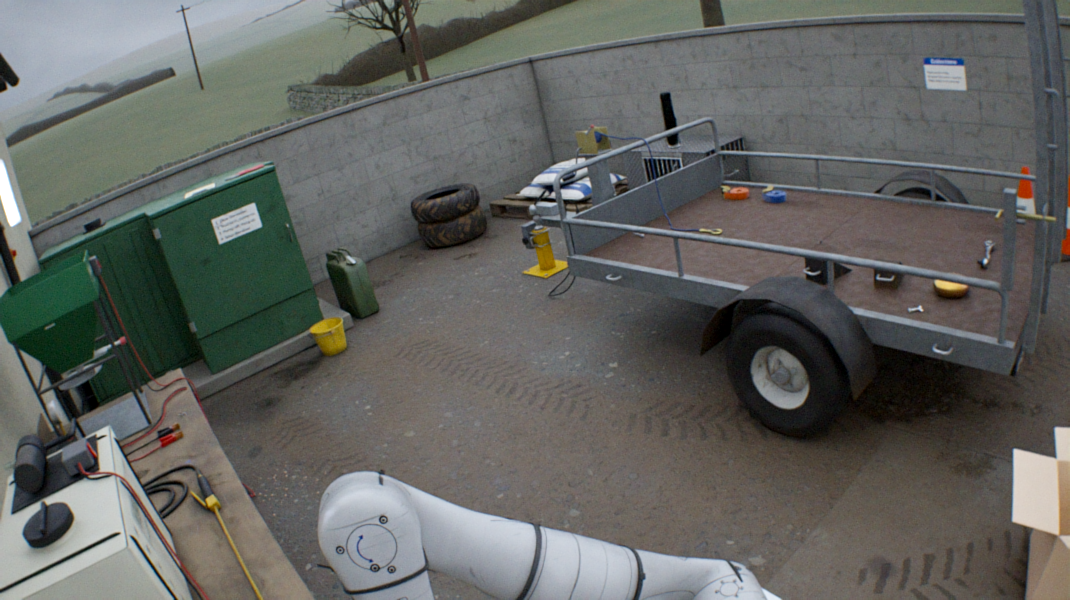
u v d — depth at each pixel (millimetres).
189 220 3568
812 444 2135
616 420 2627
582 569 571
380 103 5569
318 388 3555
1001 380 2047
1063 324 2187
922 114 3506
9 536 930
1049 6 1536
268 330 4015
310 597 1176
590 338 3373
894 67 3530
